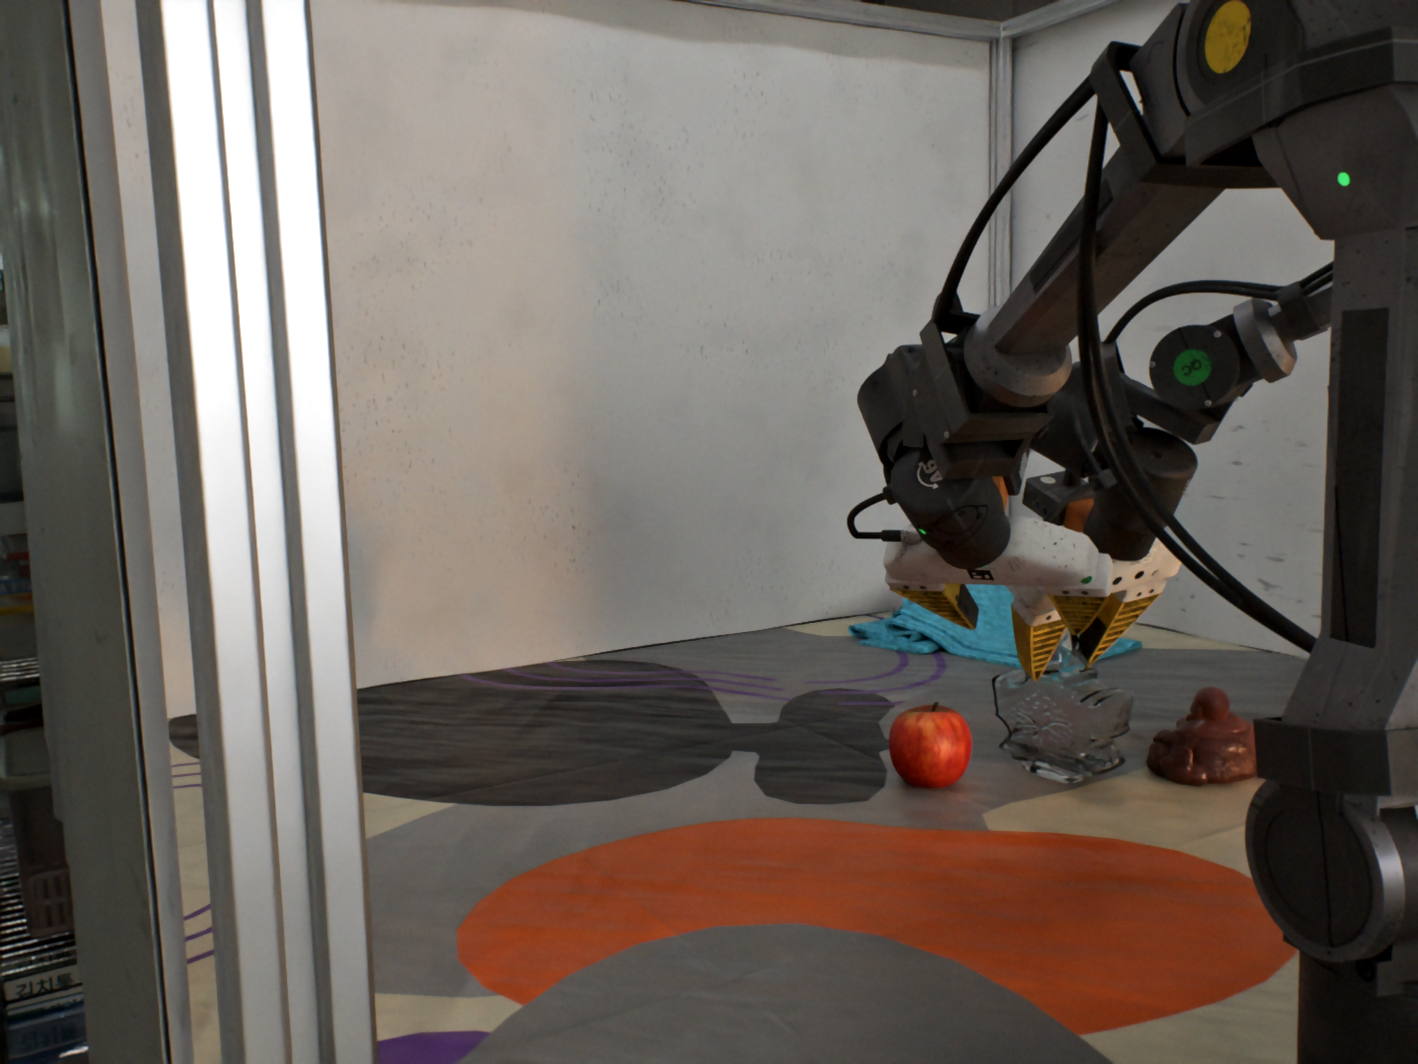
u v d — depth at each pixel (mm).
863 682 1304
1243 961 688
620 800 967
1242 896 770
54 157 242
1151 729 1116
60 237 248
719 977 683
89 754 376
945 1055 602
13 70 384
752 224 1517
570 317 1411
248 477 173
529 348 1388
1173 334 817
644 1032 629
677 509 1510
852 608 1652
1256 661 1353
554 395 1409
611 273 1434
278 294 173
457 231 1340
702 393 1510
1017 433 684
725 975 685
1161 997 652
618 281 1440
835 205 1577
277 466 179
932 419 690
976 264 1694
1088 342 579
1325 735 408
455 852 871
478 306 1357
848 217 1590
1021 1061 595
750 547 1560
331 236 1276
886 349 1633
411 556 1355
